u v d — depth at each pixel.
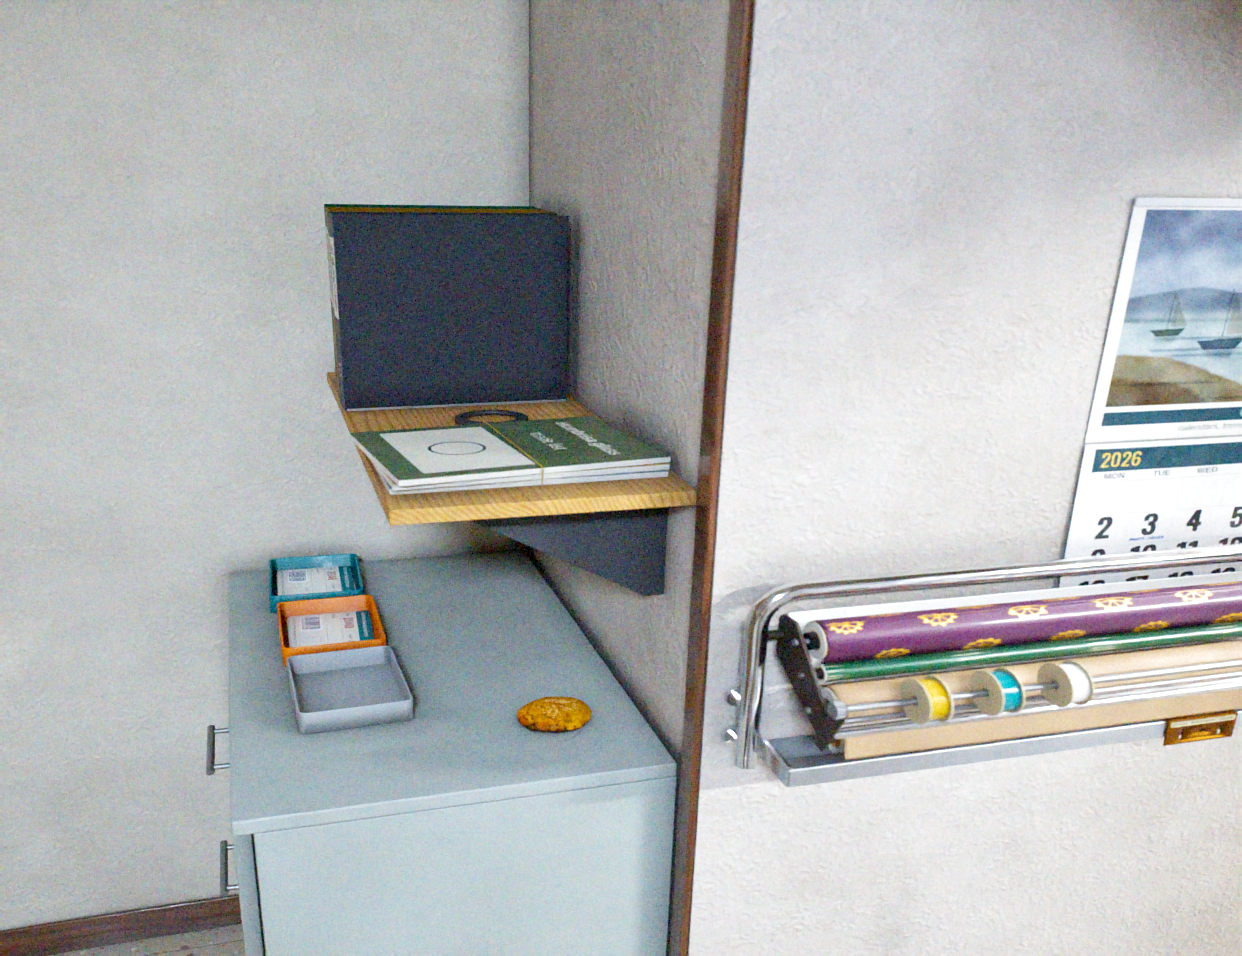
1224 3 1.114
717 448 1.144
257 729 1.381
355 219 1.446
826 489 1.196
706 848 1.331
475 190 1.765
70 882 2.013
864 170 1.077
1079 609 1.236
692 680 1.257
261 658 1.567
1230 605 1.285
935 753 1.214
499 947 1.352
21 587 1.801
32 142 1.581
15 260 1.629
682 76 1.162
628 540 1.311
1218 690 1.238
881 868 1.419
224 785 2.025
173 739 1.966
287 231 1.713
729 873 1.354
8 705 1.865
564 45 1.541
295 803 1.231
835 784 1.349
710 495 1.163
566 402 1.616
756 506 1.181
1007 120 1.098
